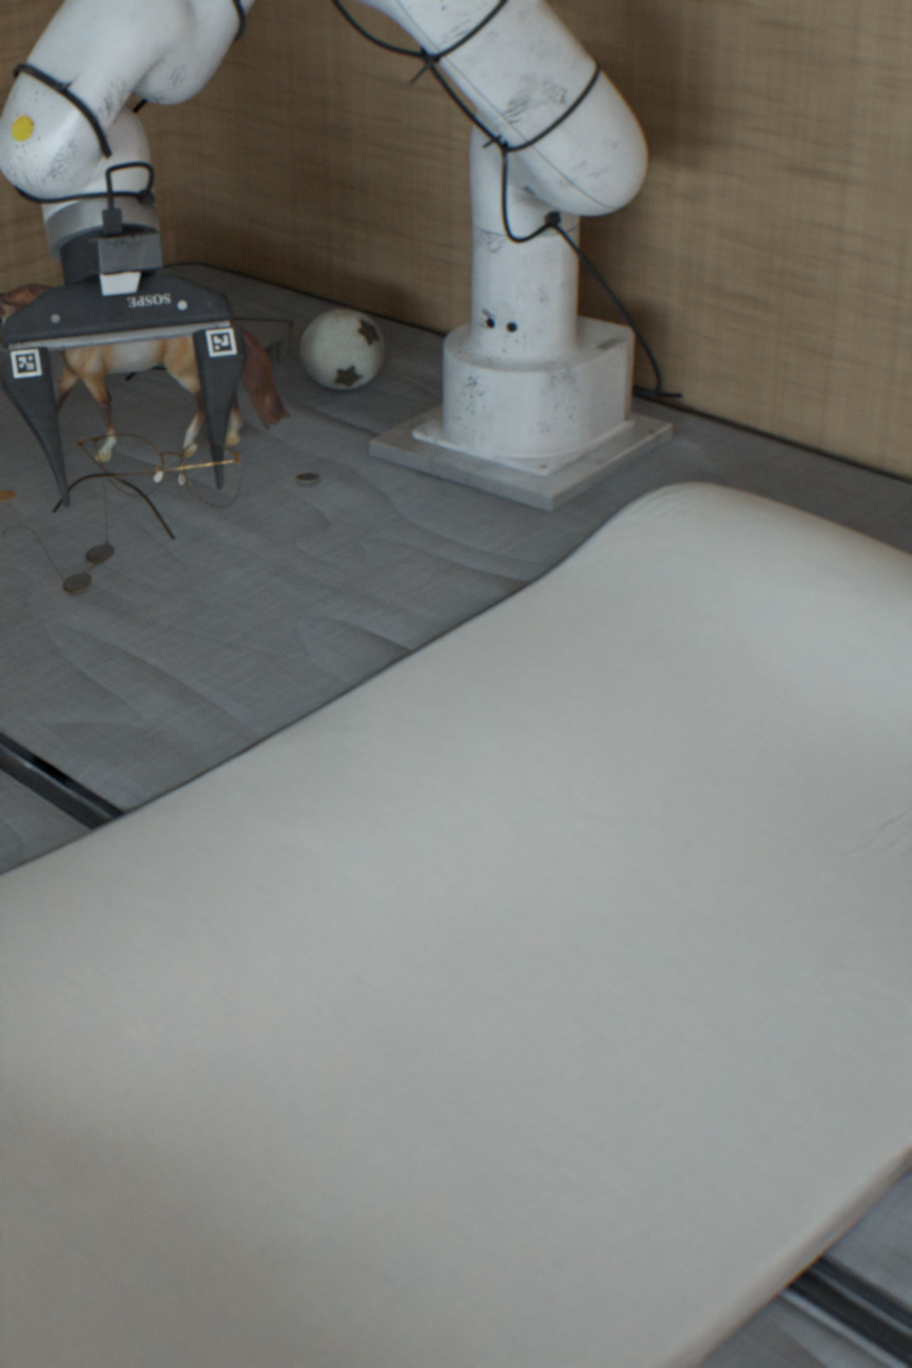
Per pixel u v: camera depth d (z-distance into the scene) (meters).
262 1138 0.838
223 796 1.059
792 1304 0.743
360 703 1.129
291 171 1.850
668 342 1.547
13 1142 0.827
